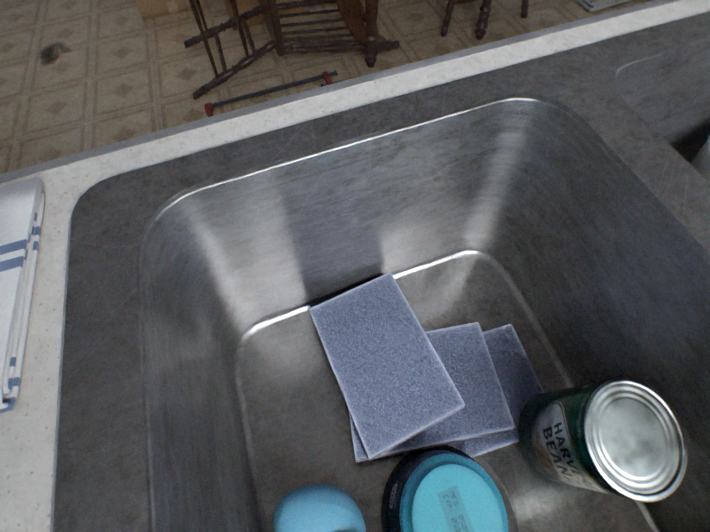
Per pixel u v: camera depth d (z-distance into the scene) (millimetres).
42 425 212
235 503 304
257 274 388
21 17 2268
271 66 1931
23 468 201
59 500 190
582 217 339
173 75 1922
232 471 320
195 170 300
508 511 346
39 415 215
